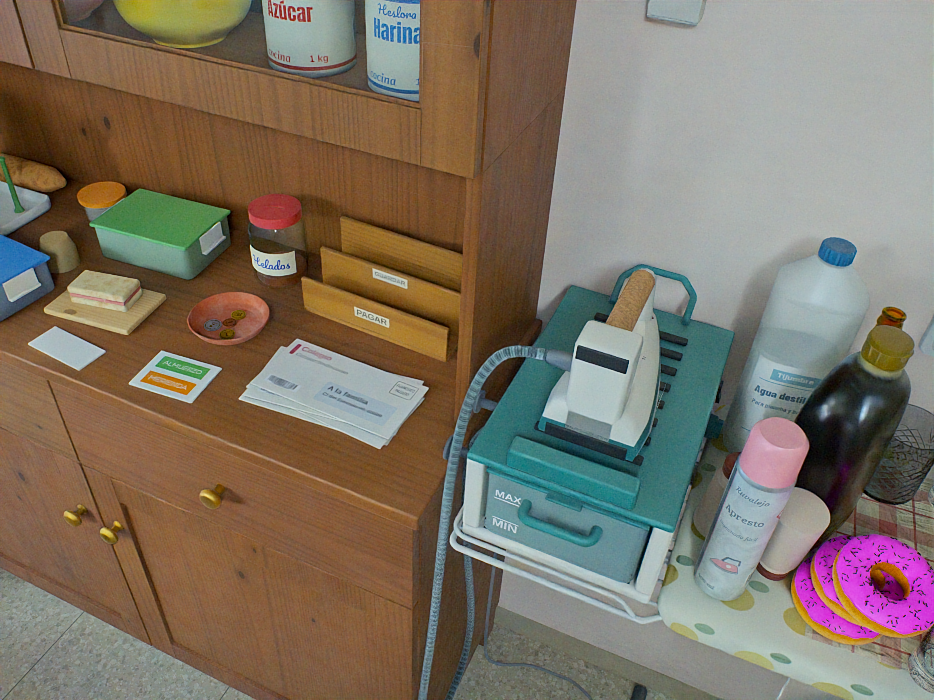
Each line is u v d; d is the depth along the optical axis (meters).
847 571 0.783
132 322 1.180
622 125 1.014
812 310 0.876
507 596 1.735
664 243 1.086
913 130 0.876
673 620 0.869
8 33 0.964
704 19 0.901
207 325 1.183
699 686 1.636
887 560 0.796
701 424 0.915
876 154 0.907
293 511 1.077
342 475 0.986
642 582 0.867
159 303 1.226
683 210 1.046
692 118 0.972
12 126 1.498
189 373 1.109
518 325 1.160
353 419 1.052
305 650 1.342
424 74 0.762
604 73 0.985
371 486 0.974
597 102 1.010
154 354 1.142
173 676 1.682
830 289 0.865
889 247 0.961
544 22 0.860
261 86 0.851
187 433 1.046
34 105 1.438
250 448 1.013
